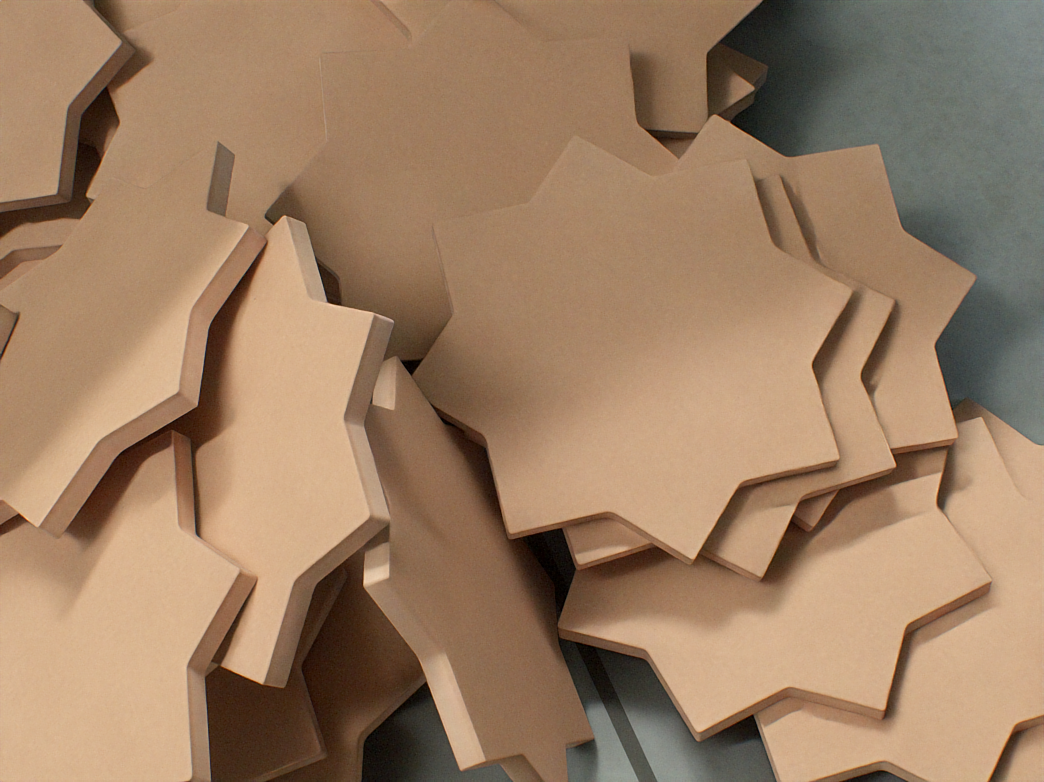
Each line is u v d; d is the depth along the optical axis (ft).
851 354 2.325
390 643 2.210
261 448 2.016
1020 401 2.493
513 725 2.028
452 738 1.922
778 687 2.209
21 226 2.558
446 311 2.402
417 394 2.205
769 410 2.267
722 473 2.240
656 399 2.265
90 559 2.076
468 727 1.918
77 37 2.503
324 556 1.907
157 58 2.520
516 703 2.067
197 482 2.079
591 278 2.308
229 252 2.071
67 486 2.029
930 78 2.801
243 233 2.074
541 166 2.430
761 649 2.236
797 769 2.185
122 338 2.127
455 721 1.923
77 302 2.254
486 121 2.422
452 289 2.296
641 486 2.231
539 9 2.497
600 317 2.293
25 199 2.468
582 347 2.280
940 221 2.660
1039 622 2.259
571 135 2.438
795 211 2.412
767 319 2.302
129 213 2.292
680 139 2.543
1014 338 2.546
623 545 2.239
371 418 2.025
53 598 2.086
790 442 2.256
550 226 2.326
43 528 2.025
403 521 1.981
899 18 2.869
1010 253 2.621
